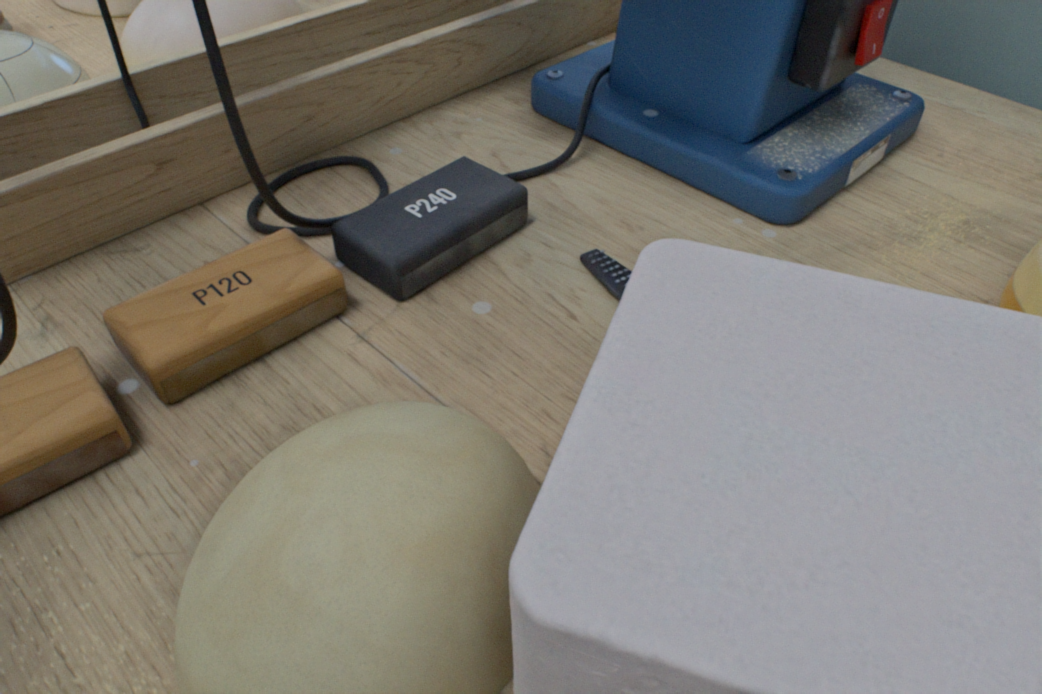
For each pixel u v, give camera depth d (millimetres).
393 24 769
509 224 509
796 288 250
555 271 490
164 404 404
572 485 192
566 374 423
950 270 494
